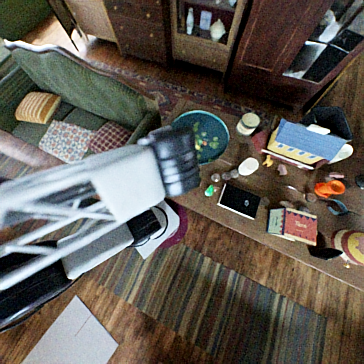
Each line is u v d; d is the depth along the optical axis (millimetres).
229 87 1856
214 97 1926
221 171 801
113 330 1213
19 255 282
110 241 412
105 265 1364
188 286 1280
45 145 1289
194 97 1943
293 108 1735
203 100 1920
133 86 932
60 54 953
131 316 1237
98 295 1296
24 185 139
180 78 2070
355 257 594
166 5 1535
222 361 1117
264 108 1838
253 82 1678
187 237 1410
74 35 2506
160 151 155
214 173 800
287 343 1131
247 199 720
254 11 1173
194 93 1965
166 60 1971
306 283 1249
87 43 2420
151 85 2048
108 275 1337
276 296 1227
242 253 1344
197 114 924
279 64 1407
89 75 987
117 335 1201
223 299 1239
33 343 1212
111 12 1732
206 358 1131
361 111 1756
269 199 742
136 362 1143
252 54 1434
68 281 324
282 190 753
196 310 1224
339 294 1215
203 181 789
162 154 157
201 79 2044
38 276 282
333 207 715
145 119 1043
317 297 1216
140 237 485
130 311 1248
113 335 1203
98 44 2398
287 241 678
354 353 1099
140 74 2127
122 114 1192
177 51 1891
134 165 136
